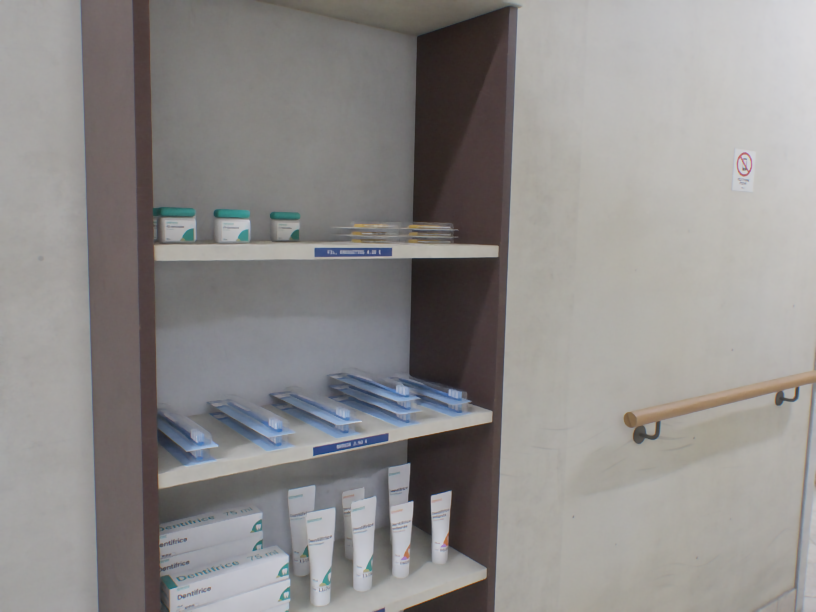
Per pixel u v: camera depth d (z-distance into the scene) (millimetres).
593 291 1708
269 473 1225
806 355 2419
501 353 1190
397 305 1351
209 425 1077
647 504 1942
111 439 963
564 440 1703
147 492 856
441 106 1266
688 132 1872
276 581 1023
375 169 1289
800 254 2317
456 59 1227
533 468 1647
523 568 1663
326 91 1213
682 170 1874
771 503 2380
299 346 1234
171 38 1051
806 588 2747
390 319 1344
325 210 1236
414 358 1369
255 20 1124
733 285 2089
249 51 1124
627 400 1837
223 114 1110
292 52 1168
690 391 2011
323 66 1204
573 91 1593
